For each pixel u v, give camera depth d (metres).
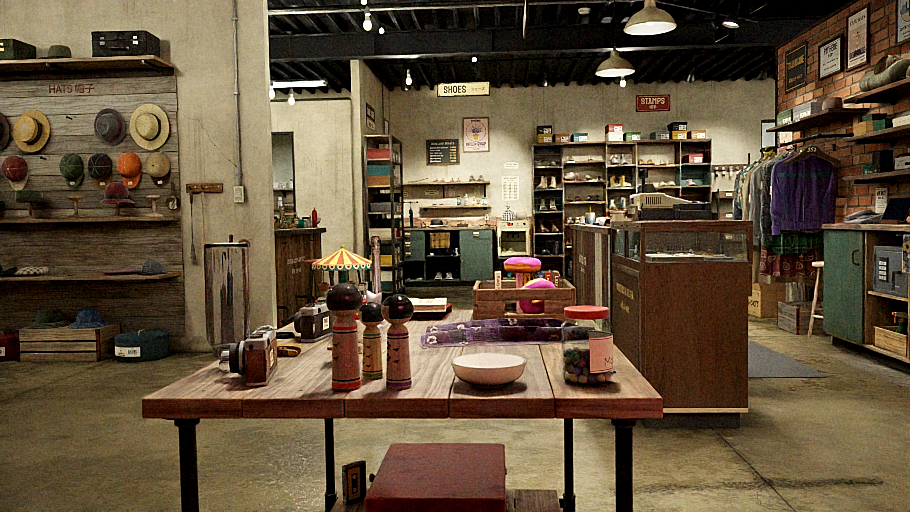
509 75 10.206
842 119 5.846
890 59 4.803
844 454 2.962
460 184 10.883
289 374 1.288
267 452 3.122
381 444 3.204
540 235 10.806
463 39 7.408
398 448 2.053
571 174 10.492
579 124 10.723
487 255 10.438
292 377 1.262
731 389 3.318
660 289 3.316
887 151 4.943
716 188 10.643
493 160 10.833
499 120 10.797
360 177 8.662
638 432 3.312
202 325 5.580
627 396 1.088
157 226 5.543
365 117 8.970
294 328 1.838
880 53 5.251
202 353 5.513
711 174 10.283
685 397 3.334
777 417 3.514
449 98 10.828
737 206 6.593
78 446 3.254
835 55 5.916
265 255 5.520
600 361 1.147
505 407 1.093
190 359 5.279
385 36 7.458
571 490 2.091
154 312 5.577
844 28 5.807
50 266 5.615
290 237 6.488
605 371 1.152
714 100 10.580
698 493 2.577
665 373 3.334
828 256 5.315
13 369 5.029
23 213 5.607
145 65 5.387
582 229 5.479
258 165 5.487
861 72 5.532
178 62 5.486
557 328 1.568
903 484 2.627
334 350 1.157
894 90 4.741
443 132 10.860
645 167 10.453
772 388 4.094
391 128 10.907
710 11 6.865
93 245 5.582
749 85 10.537
